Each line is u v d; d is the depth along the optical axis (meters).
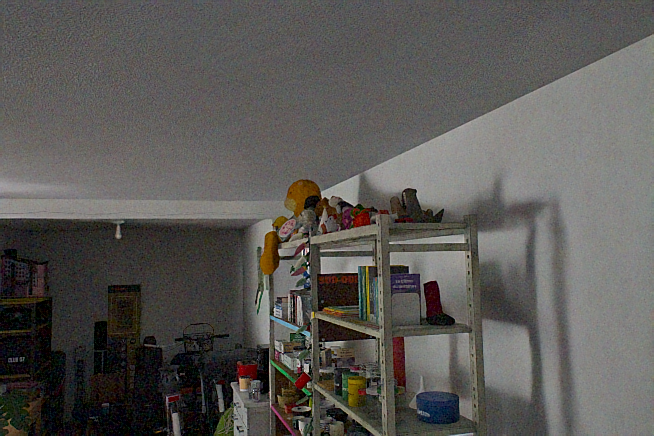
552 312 2.022
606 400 1.781
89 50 1.634
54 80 1.886
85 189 4.451
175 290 7.358
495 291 2.364
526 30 1.563
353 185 4.107
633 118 1.680
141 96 2.078
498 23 1.511
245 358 5.526
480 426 2.083
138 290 7.047
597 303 1.816
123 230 7.238
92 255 7.108
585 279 1.866
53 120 2.386
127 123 2.459
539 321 2.091
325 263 4.805
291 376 3.456
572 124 1.926
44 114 2.292
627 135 1.701
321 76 1.899
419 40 1.612
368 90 2.065
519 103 2.208
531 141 2.136
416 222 2.292
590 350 1.846
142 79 1.892
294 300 3.539
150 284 7.276
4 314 5.601
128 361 6.950
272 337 4.109
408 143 3.002
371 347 3.753
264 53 1.683
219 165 3.525
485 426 2.089
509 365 2.270
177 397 4.856
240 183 4.313
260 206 5.526
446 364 2.769
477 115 2.459
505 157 2.296
